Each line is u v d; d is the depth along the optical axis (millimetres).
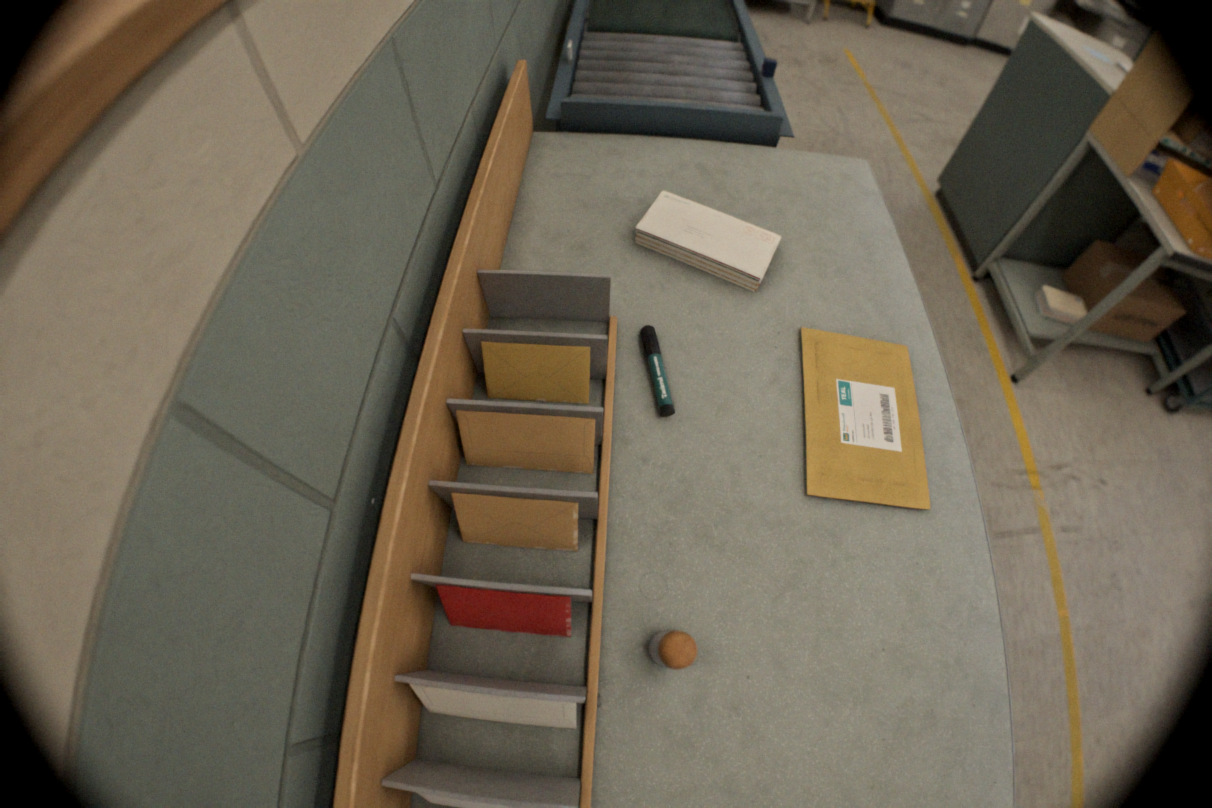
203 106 207
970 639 509
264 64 247
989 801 411
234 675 252
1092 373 1643
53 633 135
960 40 3127
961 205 1914
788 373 688
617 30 1228
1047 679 1115
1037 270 1720
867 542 573
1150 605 1182
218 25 201
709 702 489
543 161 910
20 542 125
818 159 936
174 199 201
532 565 561
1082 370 1649
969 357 1664
